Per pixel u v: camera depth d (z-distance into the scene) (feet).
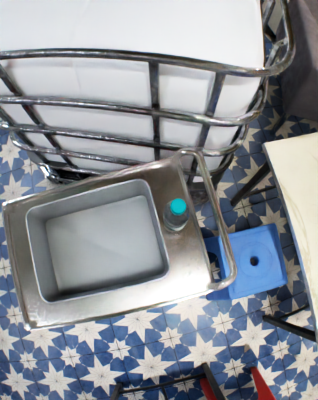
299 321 4.917
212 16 1.959
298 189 3.034
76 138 3.487
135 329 4.893
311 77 3.766
